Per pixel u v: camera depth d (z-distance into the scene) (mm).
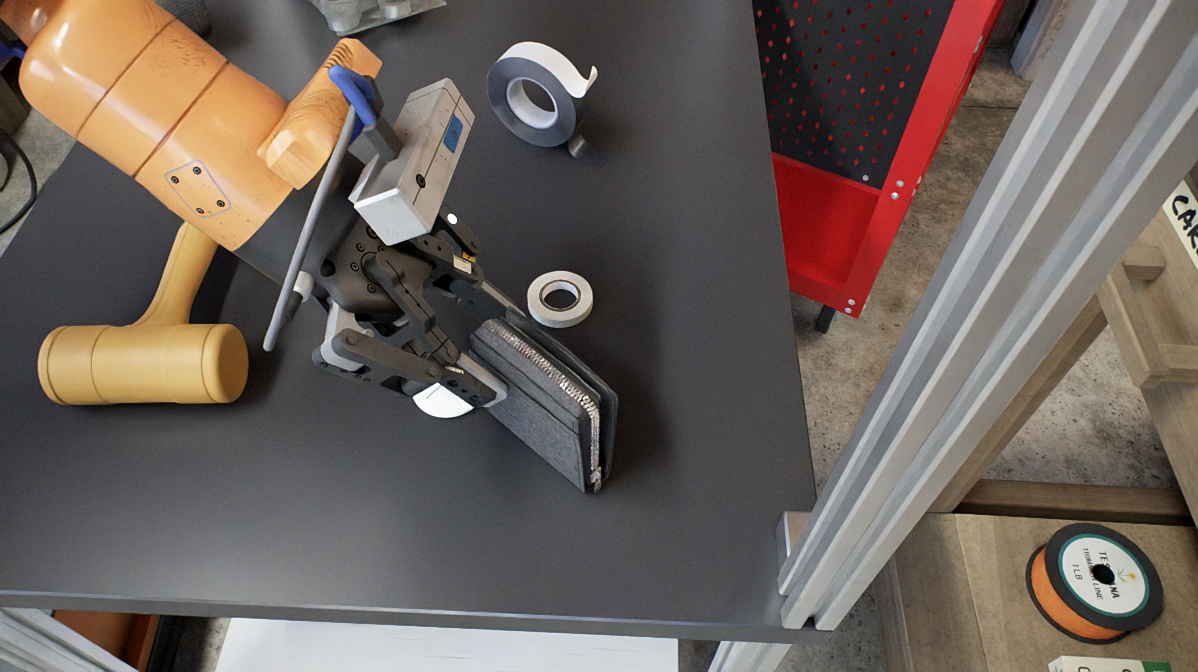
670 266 619
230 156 356
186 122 348
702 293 603
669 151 698
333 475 511
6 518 493
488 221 646
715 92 747
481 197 662
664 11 827
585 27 809
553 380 437
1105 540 978
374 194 342
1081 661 913
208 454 520
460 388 442
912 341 275
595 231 640
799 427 534
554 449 479
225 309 591
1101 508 1084
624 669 912
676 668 913
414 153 353
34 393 546
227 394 520
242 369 543
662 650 925
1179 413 521
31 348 569
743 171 683
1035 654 952
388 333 434
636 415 539
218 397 516
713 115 727
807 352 1459
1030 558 1019
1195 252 514
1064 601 935
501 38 796
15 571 473
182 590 467
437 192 361
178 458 518
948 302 255
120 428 531
